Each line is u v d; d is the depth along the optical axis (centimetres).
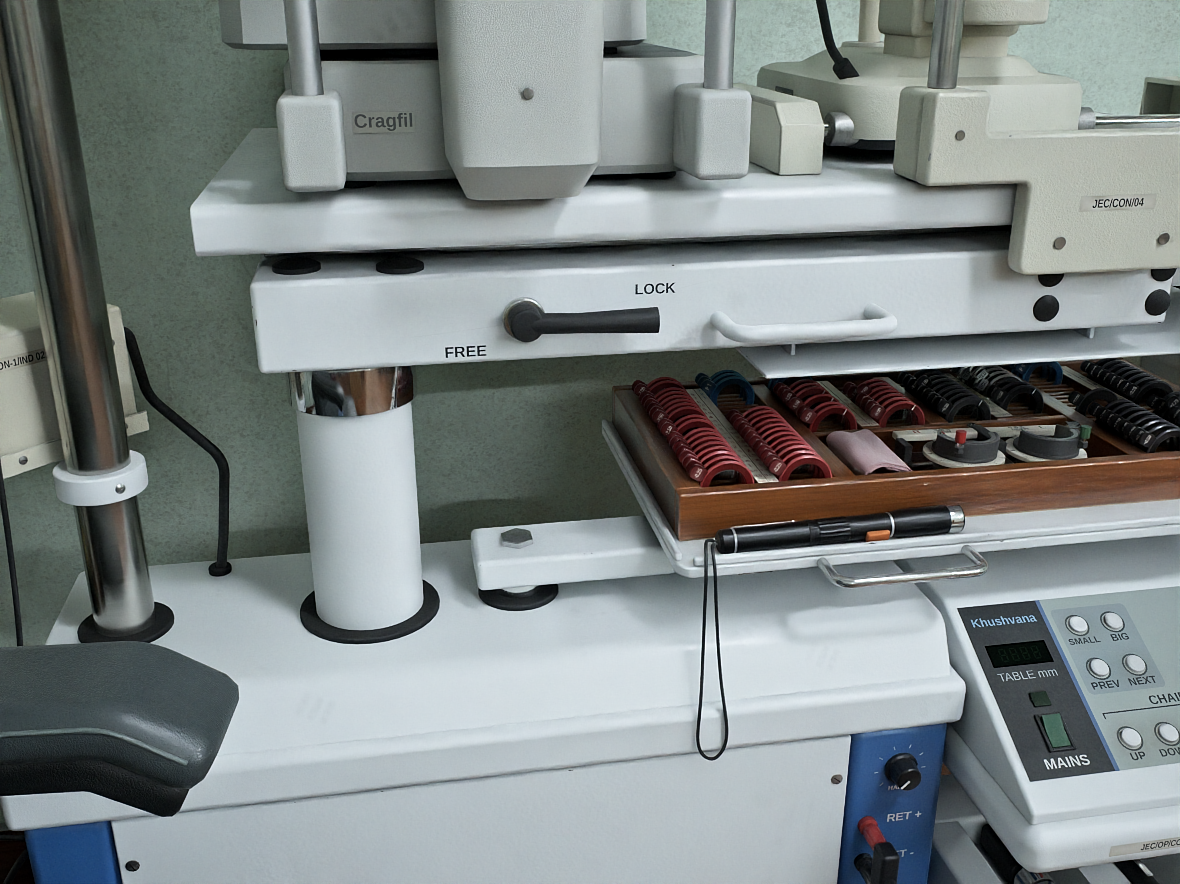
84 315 67.4
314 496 73.0
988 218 70.7
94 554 72.6
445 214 64.6
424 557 86.0
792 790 78.0
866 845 81.2
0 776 48.9
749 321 71.4
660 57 66.5
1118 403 88.0
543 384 124.0
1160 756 74.2
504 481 127.2
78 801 67.9
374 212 63.8
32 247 65.7
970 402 88.8
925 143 67.0
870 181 70.0
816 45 116.3
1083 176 69.0
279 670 71.8
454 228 64.9
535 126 58.8
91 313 67.7
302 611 77.7
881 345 79.7
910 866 82.7
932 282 72.7
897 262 71.8
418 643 74.7
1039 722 74.8
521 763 72.7
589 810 75.5
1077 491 80.6
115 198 109.4
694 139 63.2
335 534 73.1
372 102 63.7
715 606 73.1
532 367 123.1
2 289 110.5
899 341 80.6
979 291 73.5
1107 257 71.2
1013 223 70.5
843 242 75.2
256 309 65.7
